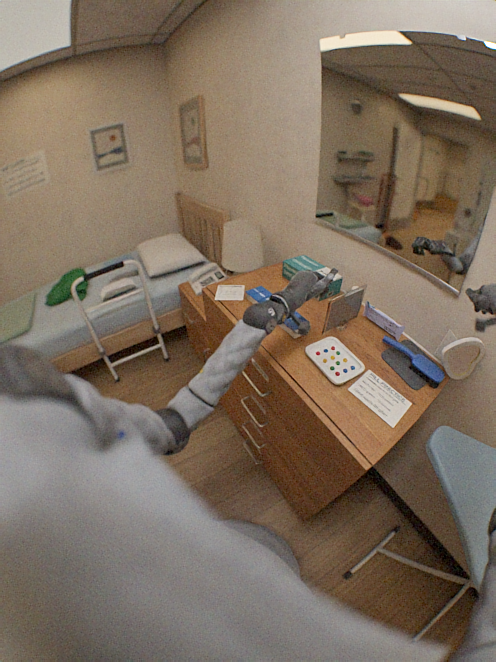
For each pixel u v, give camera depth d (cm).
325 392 60.7
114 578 5.3
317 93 60.6
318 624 7.5
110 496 12.2
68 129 130.4
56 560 5.2
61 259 192.1
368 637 6.3
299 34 47.2
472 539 26.4
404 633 46.5
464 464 39.3
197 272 146.3
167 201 214.7
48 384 18.2
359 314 82.7
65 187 159.0
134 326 162.4
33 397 15.0
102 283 175.0
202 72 102.1
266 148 96.8
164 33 95.2
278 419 78.4
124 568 5.7
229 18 60.4
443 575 47.3
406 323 74.2
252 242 115.5
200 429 146.4
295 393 62.3
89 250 202.8
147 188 197.8
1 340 128.2
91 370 182.6
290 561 78.6
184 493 14.5
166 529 11.9
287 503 112.2
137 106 146.4
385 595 67.4
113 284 161.9
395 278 72.2
